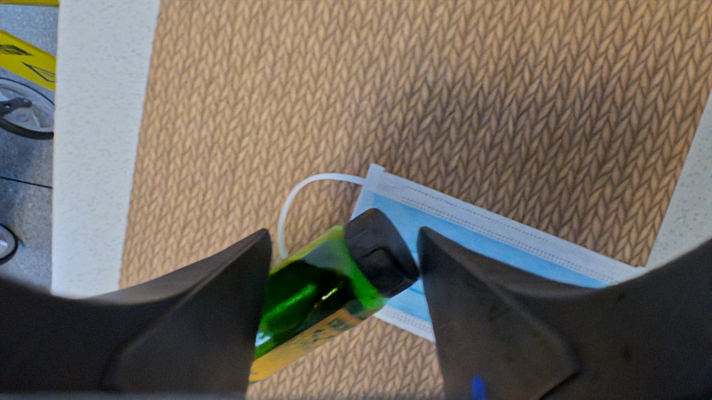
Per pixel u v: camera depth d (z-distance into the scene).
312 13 0.183
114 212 0.223
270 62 0.190
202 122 0.201
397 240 0.137
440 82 0.175
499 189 0.176
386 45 0.178
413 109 0.179
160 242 0.216
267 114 0.193
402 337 0.194
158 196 0.212
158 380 0.061
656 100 0.158
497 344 0.076
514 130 0.171
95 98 0.216
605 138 0.164
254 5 0.188
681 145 0.159
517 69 0.168
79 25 0.212
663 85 0.157
